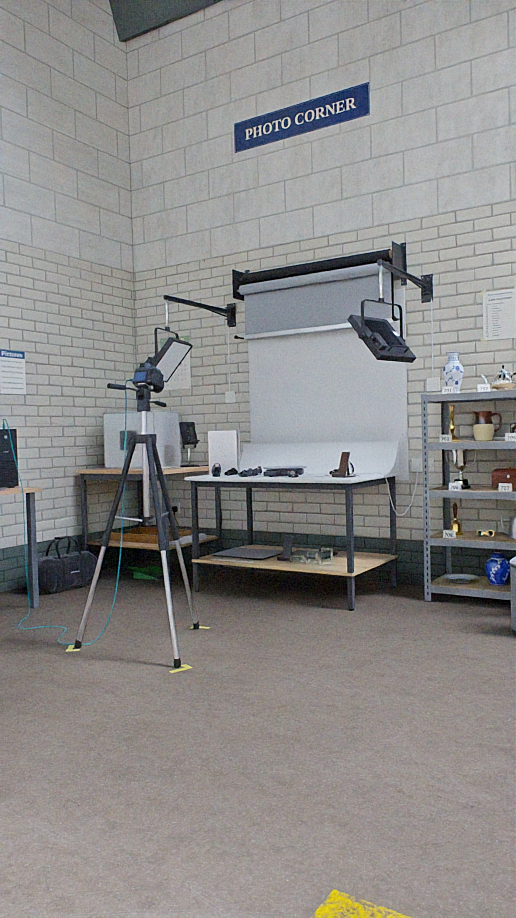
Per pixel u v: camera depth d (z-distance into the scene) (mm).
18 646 3549
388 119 4695
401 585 4732
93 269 5548
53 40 5223
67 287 5325
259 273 5101
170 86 5646
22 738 2446
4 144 4857
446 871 1646
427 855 1710
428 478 4227
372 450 4687
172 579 5132
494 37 4315
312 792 2025
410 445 4704
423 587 4653
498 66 4309
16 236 4938
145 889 1609
